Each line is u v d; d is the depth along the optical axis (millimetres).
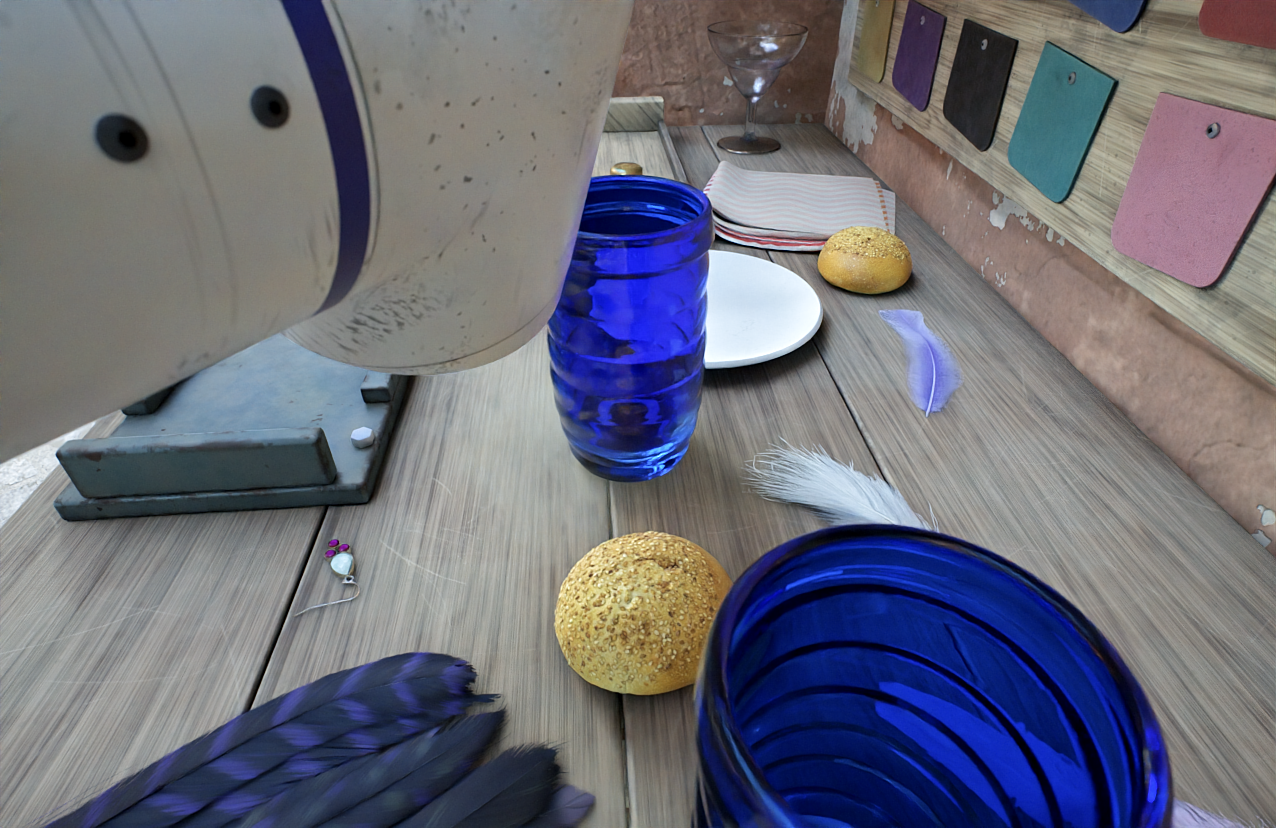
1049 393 445
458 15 133
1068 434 412
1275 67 319
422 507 365
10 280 89
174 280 106
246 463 344
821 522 356
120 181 94
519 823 239
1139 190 394
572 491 375
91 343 102
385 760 255
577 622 275
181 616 311
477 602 317
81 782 254
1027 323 516
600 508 364
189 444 336
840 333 504
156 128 96
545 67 152
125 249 98
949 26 592
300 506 363
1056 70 458
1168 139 373
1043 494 372
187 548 342
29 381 98
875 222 647
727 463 392
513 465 391
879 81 733
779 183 729
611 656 266
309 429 345
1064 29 452
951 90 590
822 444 405
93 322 100
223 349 129
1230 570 330
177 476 345
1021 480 380
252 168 108
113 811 234
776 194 703
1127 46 402
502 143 154
